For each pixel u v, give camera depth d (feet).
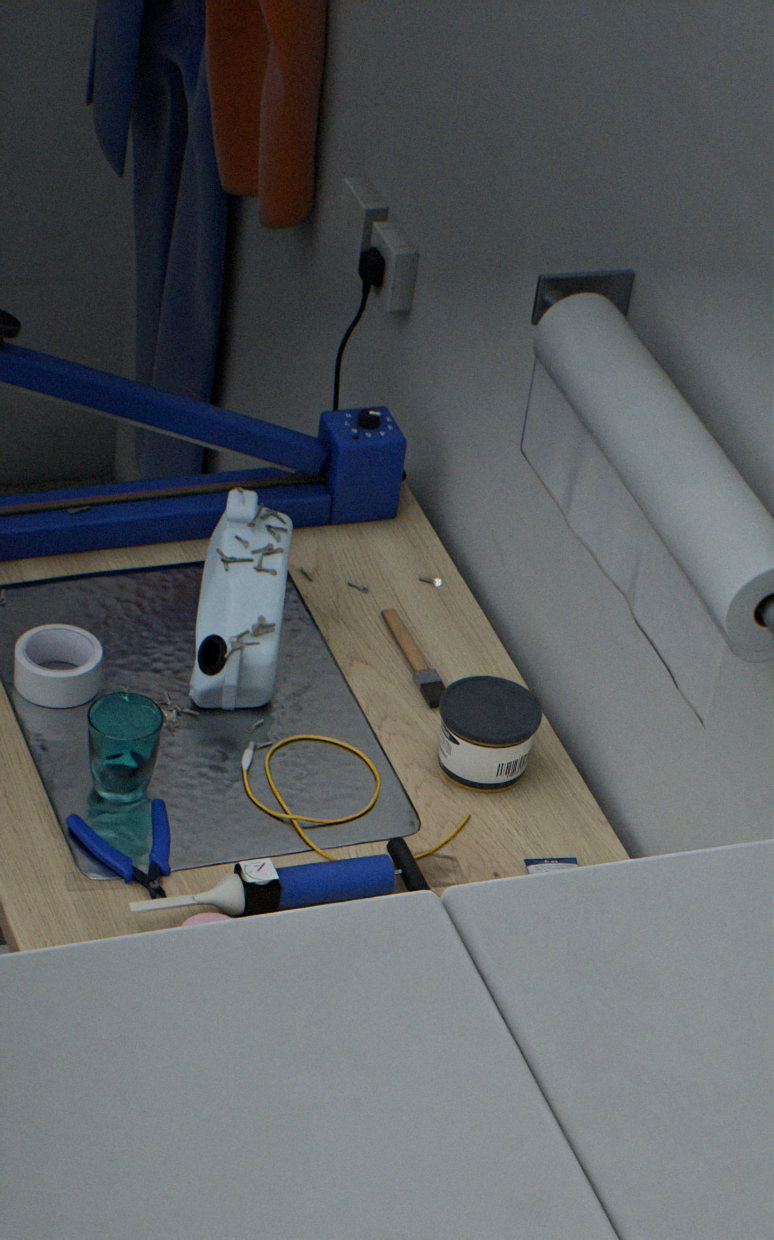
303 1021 1.635
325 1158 1.566
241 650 11.152
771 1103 1.648
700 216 9.979
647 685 11.033
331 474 12.261
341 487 12.254
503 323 11.696
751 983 1.714
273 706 11.479
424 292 12.416
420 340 12.549
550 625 11.776
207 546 12.153
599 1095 1.631
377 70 12.489
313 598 12.011
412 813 11.162
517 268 11.477
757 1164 1.613
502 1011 1.674
